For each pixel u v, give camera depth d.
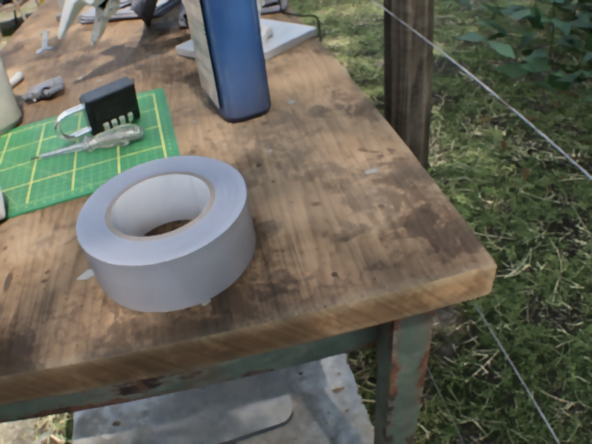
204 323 0.337
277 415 0.864
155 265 0.318
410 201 0.421
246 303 0.348
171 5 0.990
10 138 0.589
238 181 0.379
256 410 0.875
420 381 0.492
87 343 0.330
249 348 0.346
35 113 0.648
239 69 0.514
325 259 0.376
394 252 0.375
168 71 0.705
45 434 1.165
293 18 0.847
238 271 0.365
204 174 0.391
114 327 0.340
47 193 0.477
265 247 0.392
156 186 0.401
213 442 0.830
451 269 0.356
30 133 0.592
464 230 0.387
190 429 0.852
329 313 0.343
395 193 0.431
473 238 0.379
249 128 0.544
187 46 0.740
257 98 0.543
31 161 0.534
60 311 0.355
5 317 0.353
